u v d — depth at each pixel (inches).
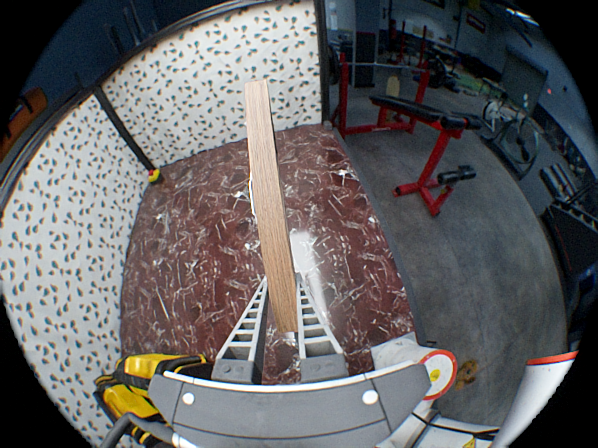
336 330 19.07
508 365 22.92
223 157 37.22
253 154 5.20
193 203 31.36
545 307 25.64
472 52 199.20
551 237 40.50
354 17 75.58
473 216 58.91
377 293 20.72
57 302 8.03
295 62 27.43
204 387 2.04
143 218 31.33
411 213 63.49
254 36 21.37
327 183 30.27
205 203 30.96
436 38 199.63
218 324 20.36
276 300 5.09
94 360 10.22
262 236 5.13
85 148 17.01
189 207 30.98
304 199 29.05
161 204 32.56
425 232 58.85
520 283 38.48
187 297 22.42
